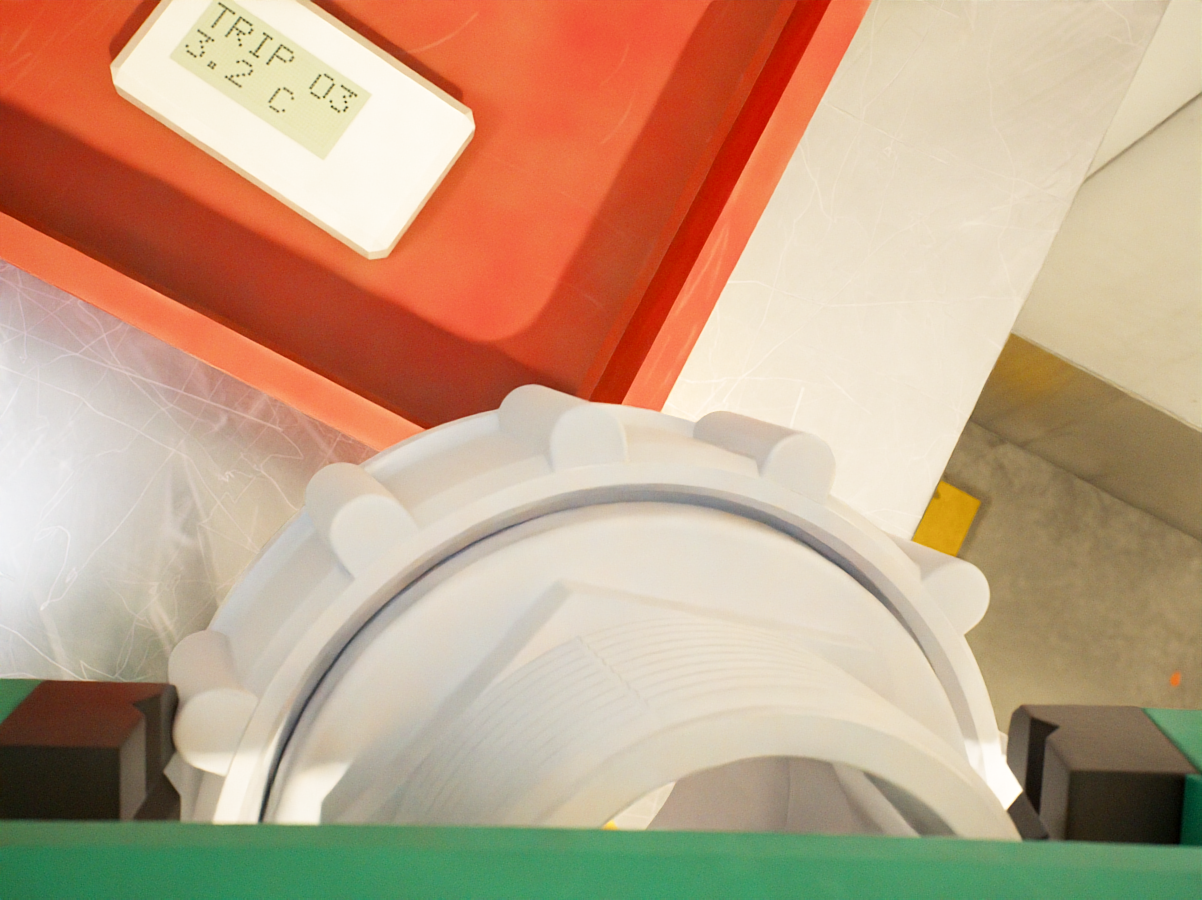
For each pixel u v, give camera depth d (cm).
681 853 8.5
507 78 51.0
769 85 49.2
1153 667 148.4
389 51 50.6
